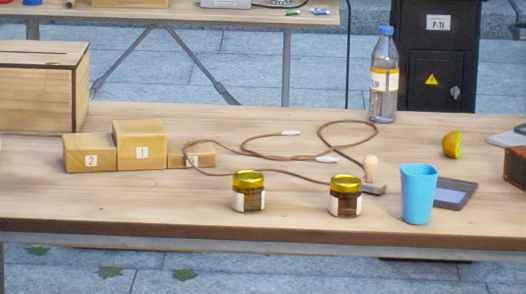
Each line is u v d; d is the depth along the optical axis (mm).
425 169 2567
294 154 2900
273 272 4370
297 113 3173
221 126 3070
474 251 2550
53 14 4308
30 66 2945
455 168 2838
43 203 2603
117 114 3138
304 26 4318
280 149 2929
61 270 4350
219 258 4465
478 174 2807
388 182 2751
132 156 2776
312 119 3133
